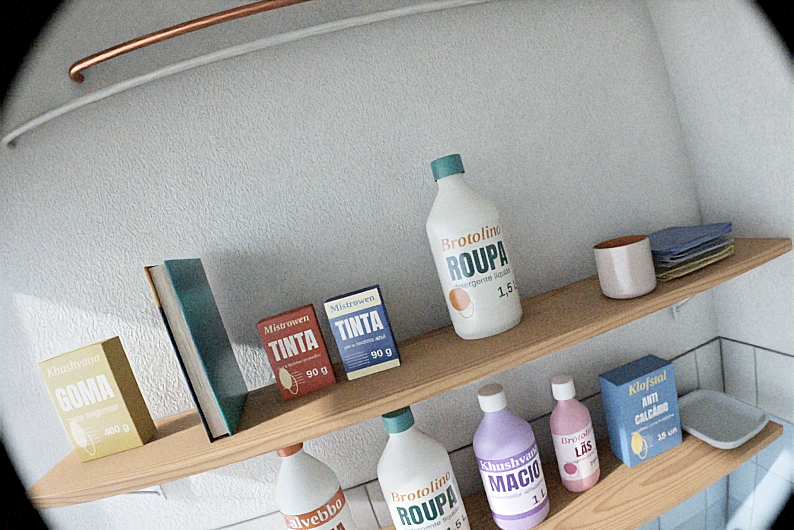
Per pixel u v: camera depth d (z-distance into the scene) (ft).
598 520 1.860
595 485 2.107
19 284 1.855
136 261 1.964
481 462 1.940
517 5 2.183
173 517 2.101
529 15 2.200
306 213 2.091
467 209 1.767
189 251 2.007
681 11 2.105
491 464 1.904
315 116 2.056
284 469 1.816
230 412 1.613
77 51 1.804
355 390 1.671
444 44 2.134
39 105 1.792
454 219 1.763
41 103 1.794
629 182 2.396
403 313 2.225
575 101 2.291
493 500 1.963
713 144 2.246
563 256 2.360
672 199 2.463
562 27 2.240
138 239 1.956
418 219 2.194
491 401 1.889
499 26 2.177
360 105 2.089
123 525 2.052
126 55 1.859
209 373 1.524
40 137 1.812
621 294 1.768
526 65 2.222
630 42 2.324
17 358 1.878
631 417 2.102
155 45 1.881
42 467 1.940
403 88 2.119
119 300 1.964
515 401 2.389
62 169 1.853
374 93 2.096
